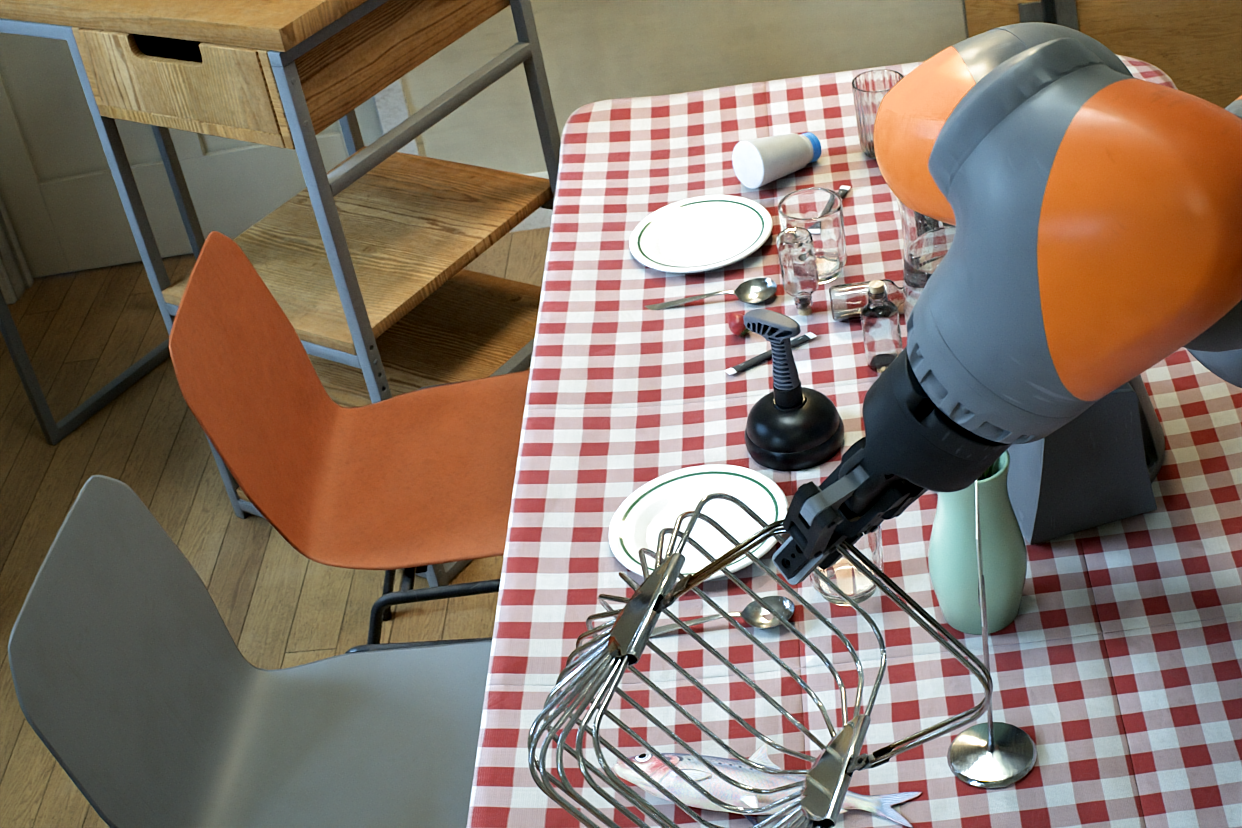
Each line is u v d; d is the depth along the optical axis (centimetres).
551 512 180.1
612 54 359.4
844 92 244.7
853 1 350.3
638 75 361.8
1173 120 78.3
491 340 299.9
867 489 94.9
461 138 371.6
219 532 312.9
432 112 262.8
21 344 333.6
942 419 91.1
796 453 179.5
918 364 90.4
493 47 359.5
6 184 390.4
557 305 211.4
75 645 182.5
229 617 293.2
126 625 192.1
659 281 214.4
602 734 154.8
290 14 236.9
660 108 249.4
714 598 167.3
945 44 354.6
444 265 278.0
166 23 246.7
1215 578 156.8
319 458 244.9
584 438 190.0
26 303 396.8
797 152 227.3
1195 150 77.0
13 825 260.6
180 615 202.3
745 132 241.3
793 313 204.1
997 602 153.9
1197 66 339.9
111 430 346.5
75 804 262.4
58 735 174.6
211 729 201.6
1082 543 164.1
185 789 193.1
